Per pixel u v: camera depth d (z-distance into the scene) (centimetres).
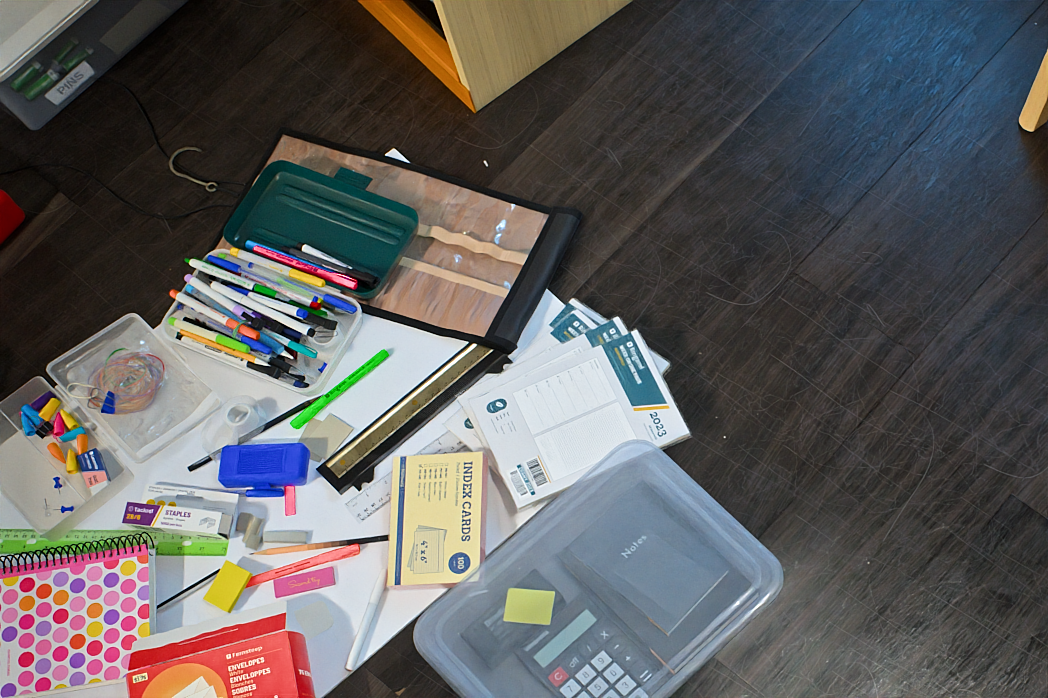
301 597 167.1
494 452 169.9
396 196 187.2
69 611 164.2
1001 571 167.5
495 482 172.1
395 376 177.6
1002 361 177.6
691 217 186.0
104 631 163.2
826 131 190.6
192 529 166.8
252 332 175.2
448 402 175.4
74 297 183.1
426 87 194.3
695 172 188.6
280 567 167.5
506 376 174.4
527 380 173.2
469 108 192.9
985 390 176.2
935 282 181.9
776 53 195.5
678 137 190.6
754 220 185.7
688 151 189.8
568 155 189.9
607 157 189.6
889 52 195.2
